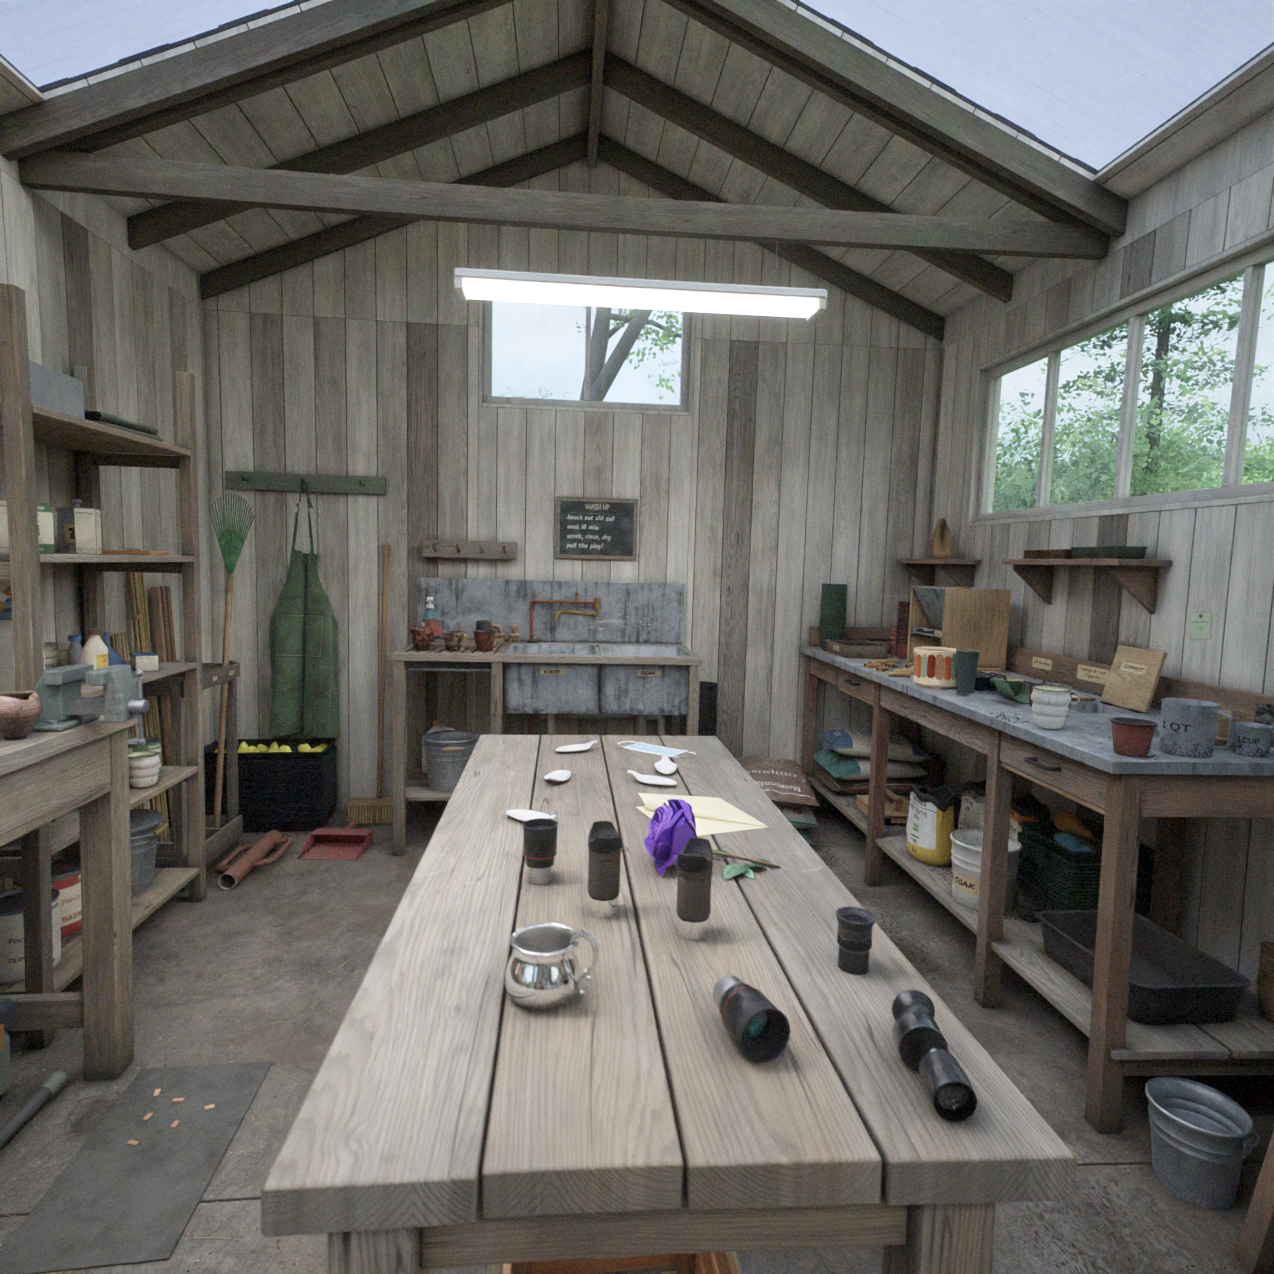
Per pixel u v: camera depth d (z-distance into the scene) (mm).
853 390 3993
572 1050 702
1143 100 2373
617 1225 642
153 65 2419
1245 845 2201
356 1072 667
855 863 3447
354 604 3879
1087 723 2184
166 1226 1534
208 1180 1642
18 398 1917
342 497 3828
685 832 1088
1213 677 2312
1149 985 1911
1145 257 2623
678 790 1501
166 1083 1931
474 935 908
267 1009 2247
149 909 2559
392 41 2560
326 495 3821
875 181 3191
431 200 2591
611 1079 665
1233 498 2258
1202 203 2401
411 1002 771
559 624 3936
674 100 3200
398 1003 769
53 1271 1445
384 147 3123
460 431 3847
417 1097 638
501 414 3856
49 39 2265
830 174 3276
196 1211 1572
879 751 3152
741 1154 586
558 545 3925
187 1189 1619
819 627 4050
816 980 831
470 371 3825
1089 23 2218
